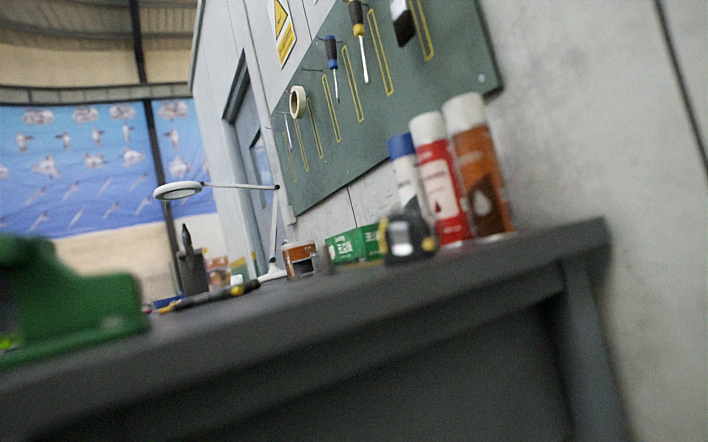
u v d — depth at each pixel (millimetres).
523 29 667
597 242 568
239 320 343
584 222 562
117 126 12490
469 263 461
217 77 2900
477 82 754
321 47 1298
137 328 387
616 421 568
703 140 476
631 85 535
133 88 12141
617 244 594
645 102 523
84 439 304
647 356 580
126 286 425
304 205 1712
